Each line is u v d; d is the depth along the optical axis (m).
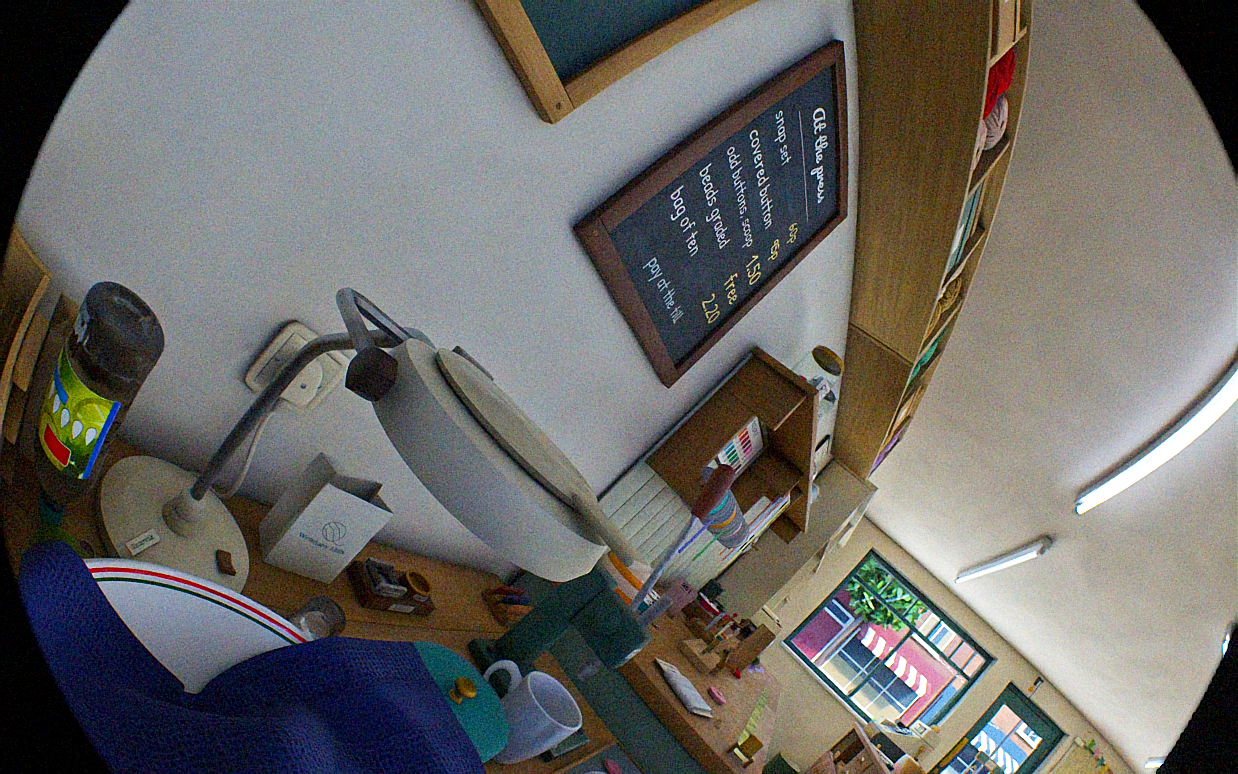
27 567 0.072
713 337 0.853
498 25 0.320
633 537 1.218
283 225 0.328
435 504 0.669
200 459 0.378
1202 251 0.478
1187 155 0.378
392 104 0.329
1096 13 0.360
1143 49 0.305
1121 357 0.914
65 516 0.174
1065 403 1.238
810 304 1.088
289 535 0.396
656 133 0.522
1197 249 0.492
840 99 0.659
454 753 0.293
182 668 0.191
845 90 0.652
